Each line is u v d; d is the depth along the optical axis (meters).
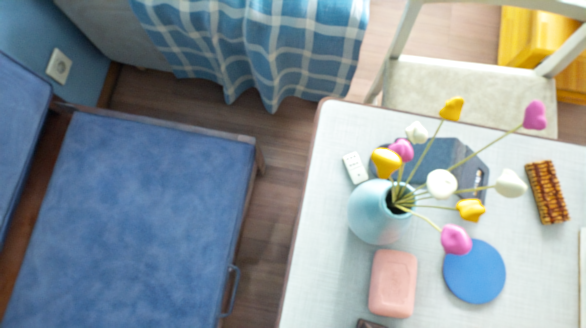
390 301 0.551
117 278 0.881
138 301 0.872
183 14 0.899
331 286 0.582
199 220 0.903
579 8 0.788
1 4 0.909
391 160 0.257
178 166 0.933
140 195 0.919
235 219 0.936
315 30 0.883
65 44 1.149
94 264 0.883
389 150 0.292
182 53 1.114
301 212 0.607
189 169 0.931
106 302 0.870
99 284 0.876
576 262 0.592
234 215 0.931
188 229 0.899
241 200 0.951
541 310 0.576
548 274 0.588
